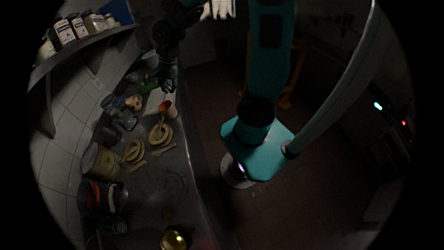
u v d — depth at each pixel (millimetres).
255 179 340
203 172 680
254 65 194
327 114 184
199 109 1816
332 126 1344
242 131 367
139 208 287
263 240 677
